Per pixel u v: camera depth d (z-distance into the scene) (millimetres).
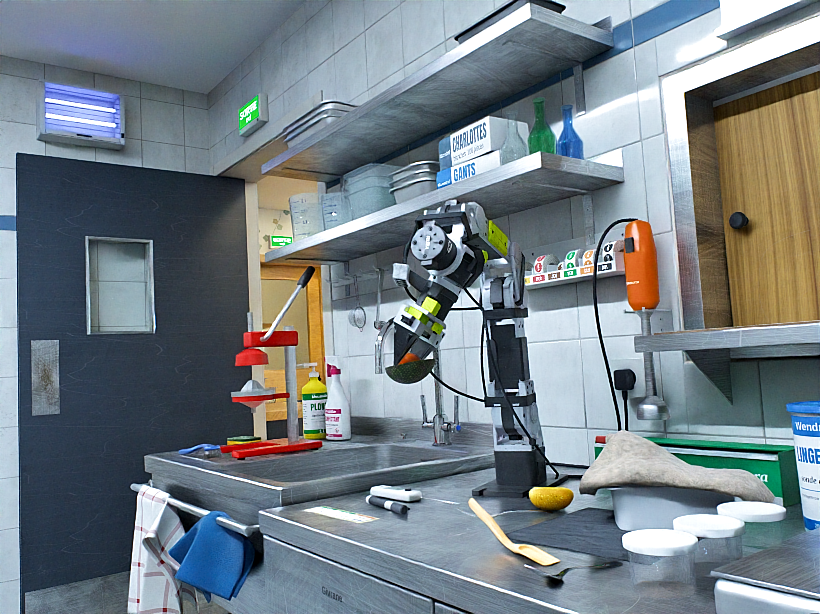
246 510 1489
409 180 1811
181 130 3412
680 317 1408
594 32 1496
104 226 3035
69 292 2927
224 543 1459
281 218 6257
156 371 3106
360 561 1015
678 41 1408
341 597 1066
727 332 1141
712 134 1454
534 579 809
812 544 665
